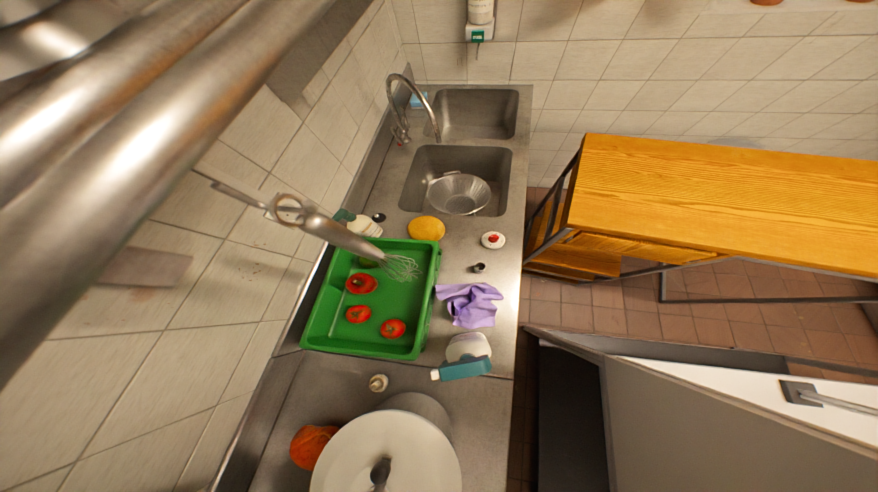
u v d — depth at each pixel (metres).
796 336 1.272
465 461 0.478
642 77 0.920
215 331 0.386
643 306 1.393
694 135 1.167
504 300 0.613
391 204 0.774
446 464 0.356
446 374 0.322
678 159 0.670
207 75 0.098
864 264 0.511
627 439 0.427
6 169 0.089
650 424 0.381
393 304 0.620
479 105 1.090
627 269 1.496
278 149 0.448
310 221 0.145
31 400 0.228
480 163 0.964
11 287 0.063
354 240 0.190
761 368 1.039
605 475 0.925
